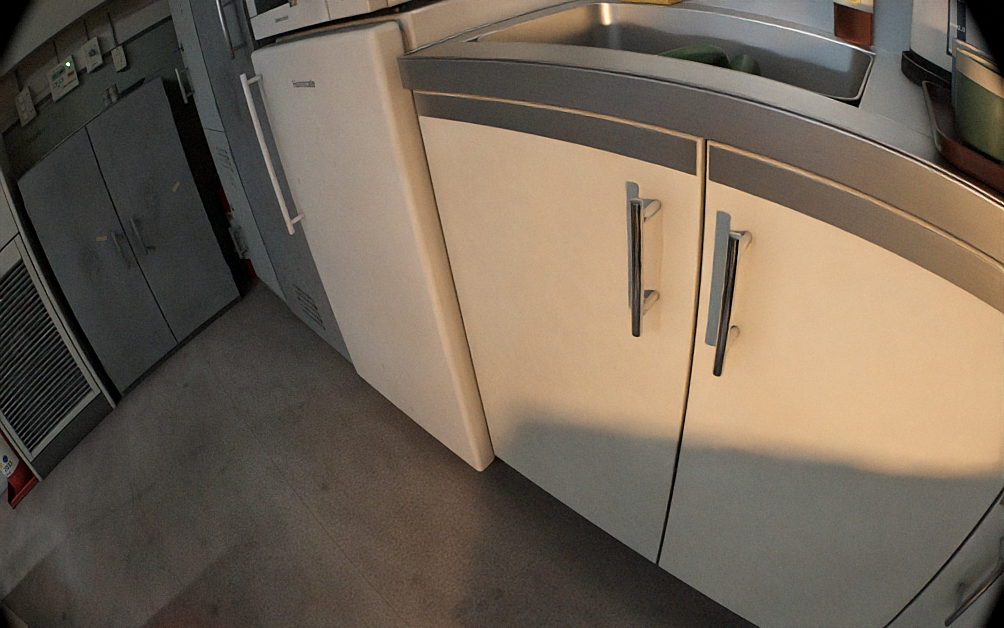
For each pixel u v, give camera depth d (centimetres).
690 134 38.2
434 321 84.3
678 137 40.3
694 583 75.5
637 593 86.1
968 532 31.1
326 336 146.1
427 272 78.2
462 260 75.3
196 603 93.5
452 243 74.9
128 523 111.5
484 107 55.0
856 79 50.6
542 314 68.3
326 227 98.0
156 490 119.7
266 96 88.2
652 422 63.1
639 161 44.8
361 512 109.0
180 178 146.3
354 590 95.0
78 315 129.2
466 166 63.2
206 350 163.9
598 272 56.6
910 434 34.7
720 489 59.6
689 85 35.8
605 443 73.4
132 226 137.6
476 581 93.7
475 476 111.9
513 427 92.0
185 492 118.4
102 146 119.1
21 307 113.0
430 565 97.6
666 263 48.9
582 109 44.7
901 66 41.0
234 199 153.1
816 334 39.3
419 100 62.3
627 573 89.5
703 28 65.1
